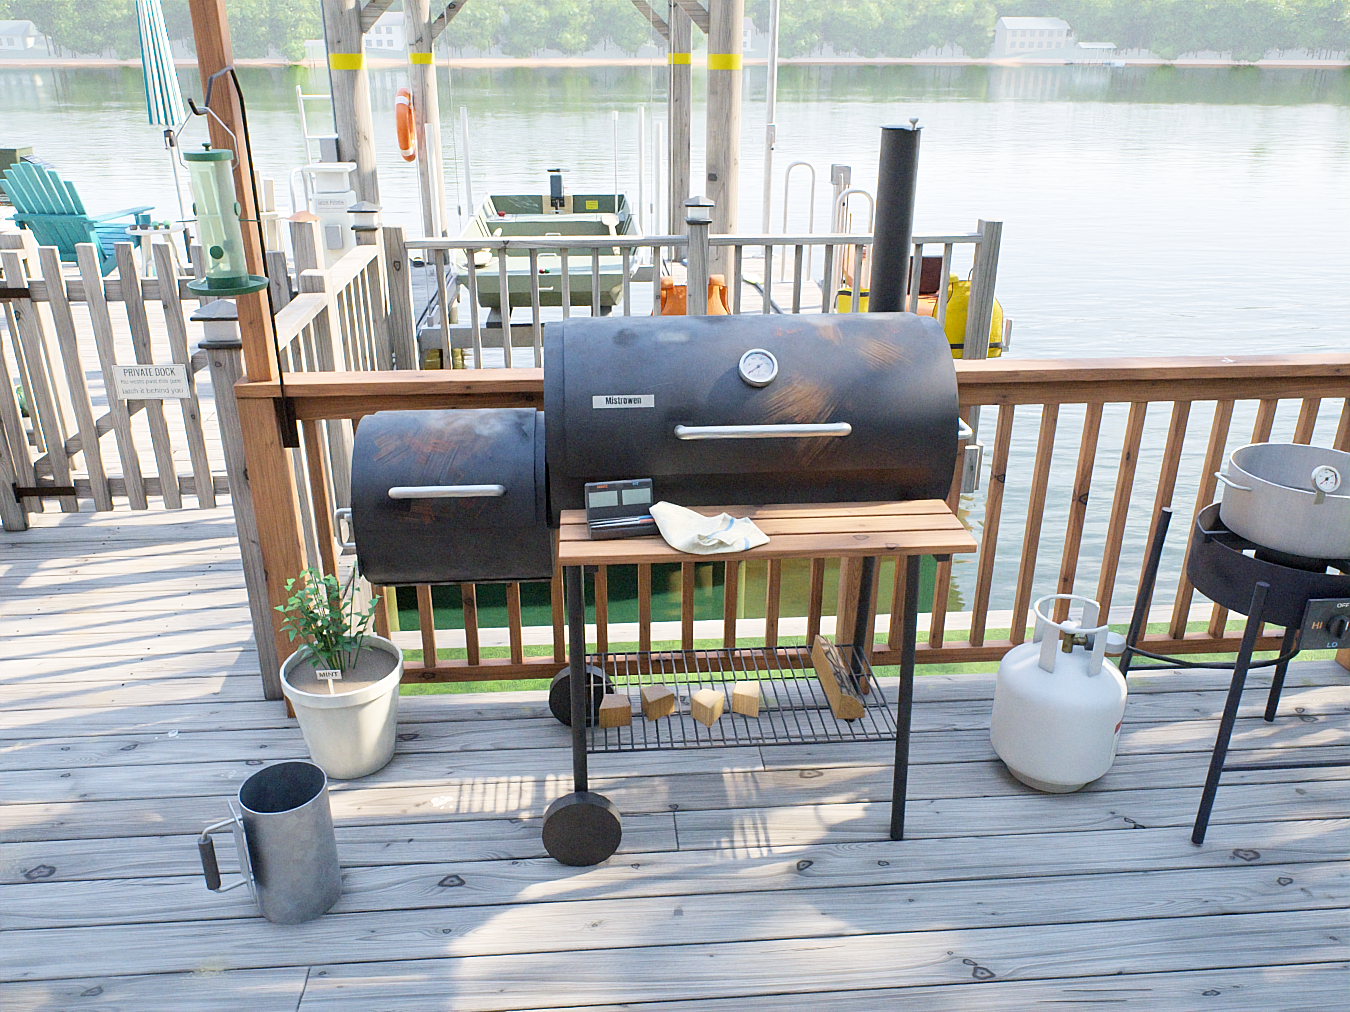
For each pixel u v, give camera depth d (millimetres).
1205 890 2353
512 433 2224
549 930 2244
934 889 2355
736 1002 2074
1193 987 2109
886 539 2000
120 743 2848
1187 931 2243
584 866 2419
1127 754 2813
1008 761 2659
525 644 3949
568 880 2379
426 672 2961
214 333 2637
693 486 2156
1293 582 2290
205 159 2075
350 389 2604
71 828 2537
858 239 4653
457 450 2193
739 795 2652
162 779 2708
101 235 8518
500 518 2180
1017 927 2253
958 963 2164
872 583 2926
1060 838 2508
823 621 4110
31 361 3868
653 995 2090
